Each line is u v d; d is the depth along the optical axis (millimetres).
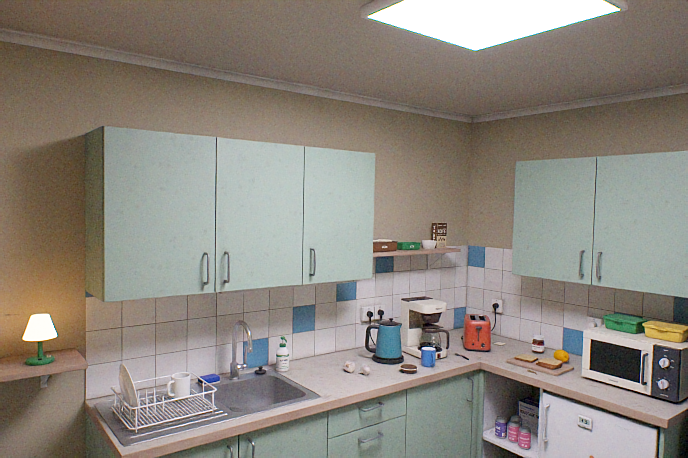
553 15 1689
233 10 1792
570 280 2834
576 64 2368
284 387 2586
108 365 2342
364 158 2743
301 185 2514
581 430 2535
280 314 2877
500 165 3596
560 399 2620
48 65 2148
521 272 3076
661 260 2470
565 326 3223
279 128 2823
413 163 3451
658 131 2795
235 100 2659
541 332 3354
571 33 1954
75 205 2235
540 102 3225
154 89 2412
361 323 3236
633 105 2895
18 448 2152
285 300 2892
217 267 2272
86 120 2245
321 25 1924
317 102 2964
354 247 2732
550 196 2922
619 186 2621
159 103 2429
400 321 3168
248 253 2360
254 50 2255
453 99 3189
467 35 1902
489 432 3096
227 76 2619
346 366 2745
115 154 1995
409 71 2551
